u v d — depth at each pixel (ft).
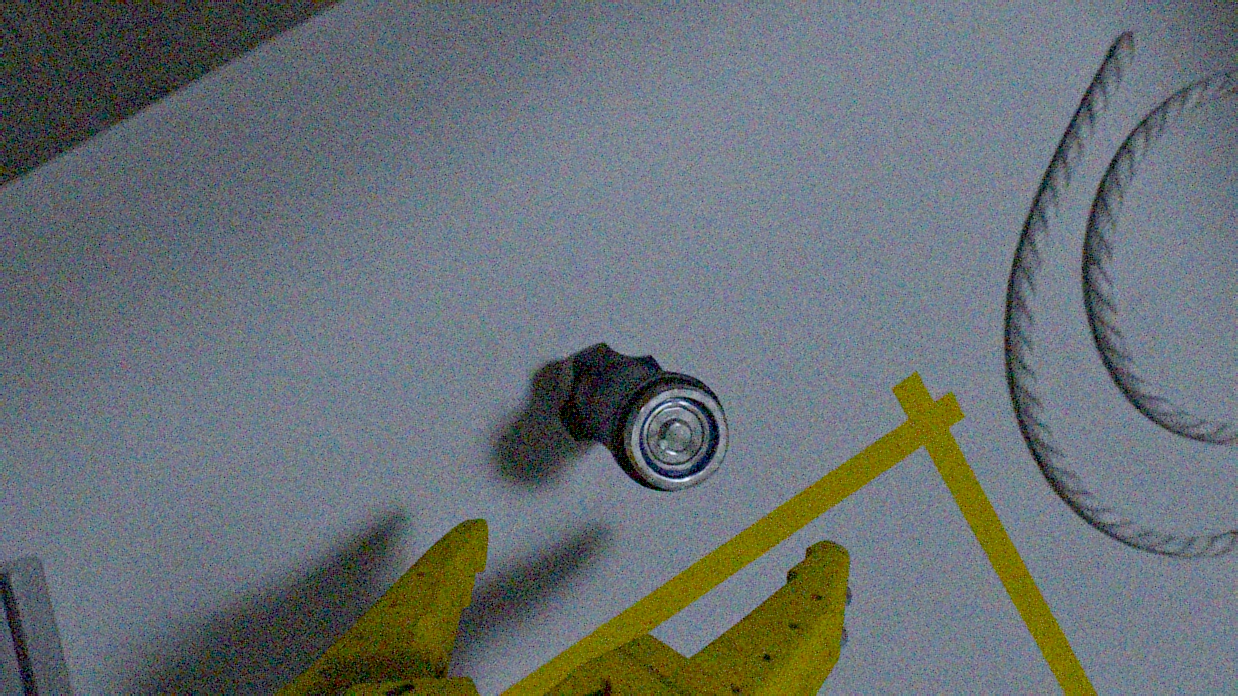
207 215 0.846
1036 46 1.041
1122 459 1.112
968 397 1.054
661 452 0.607
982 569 1.076
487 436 0.924
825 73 0.982
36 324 0.819
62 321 0.824
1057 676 1.112
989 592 1.081
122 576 0.852
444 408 0.911
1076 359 1.085
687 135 0.950
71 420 0.832
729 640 0.469
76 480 0.836
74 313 0.826
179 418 0.853
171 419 0.852
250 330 0.863
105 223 0.826
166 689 0.869
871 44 0.992
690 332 0.967
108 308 0.832
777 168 0.977
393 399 0.899
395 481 0.905
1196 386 1.130
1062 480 1.065
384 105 0.876
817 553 0.549
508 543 0.937
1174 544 1.105
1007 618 1.090
